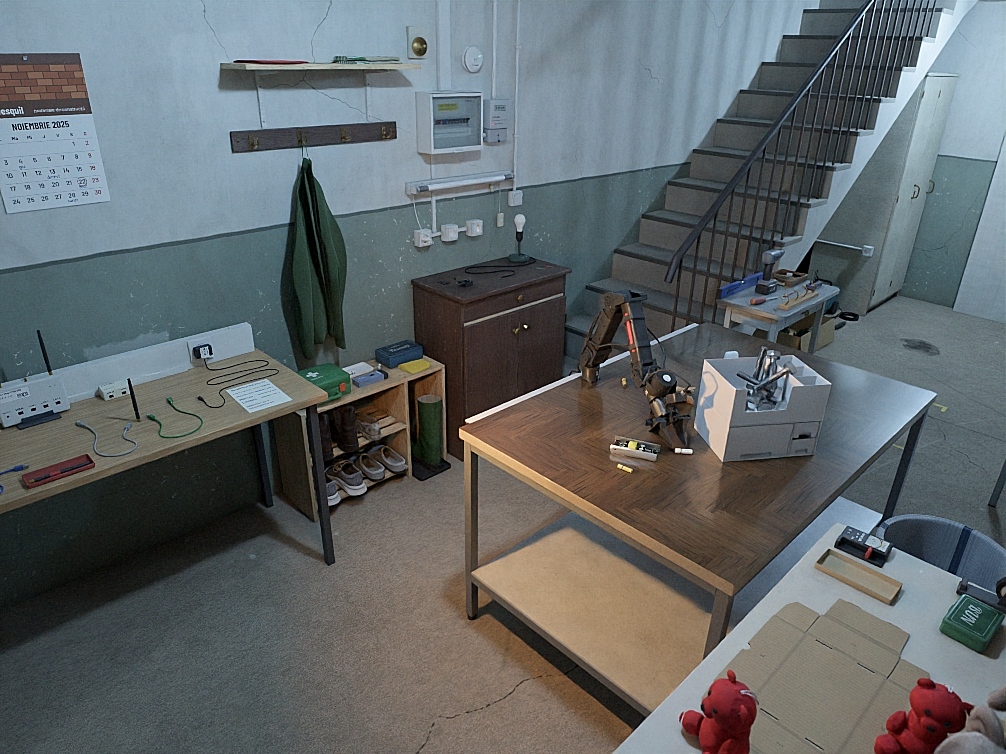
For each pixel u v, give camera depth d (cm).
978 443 360.8
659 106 412.0
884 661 131.4
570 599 219.9
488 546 277.9
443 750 195.2
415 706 208.5
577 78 355.4
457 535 283.9
